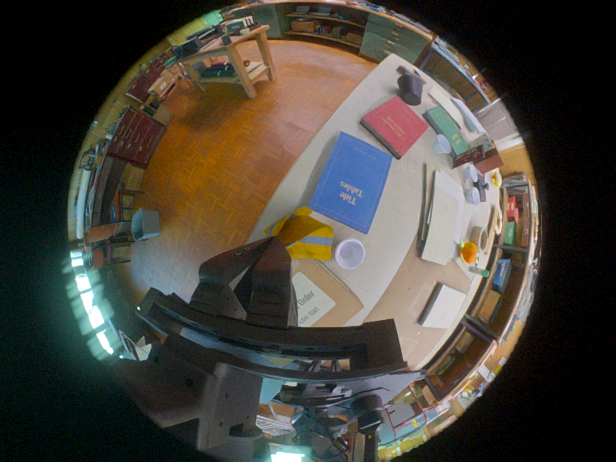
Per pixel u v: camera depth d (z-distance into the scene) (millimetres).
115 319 972
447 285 335
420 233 331
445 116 268
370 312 351
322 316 255
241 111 1070
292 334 53
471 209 314
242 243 1136
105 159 405
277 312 60
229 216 1129
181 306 59
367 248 343
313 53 972
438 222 306
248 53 995
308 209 326
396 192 331
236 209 1123
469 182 308
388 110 291
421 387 905
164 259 1196
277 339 51
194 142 1107
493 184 289
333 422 110
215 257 86
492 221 286
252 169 1099
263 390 340
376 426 162
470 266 322
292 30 765
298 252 243
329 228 273
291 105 1049
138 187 1154
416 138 293
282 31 755
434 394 556
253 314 61
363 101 317
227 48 362
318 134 332
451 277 333
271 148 1083
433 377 1002
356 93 316
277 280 68
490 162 202
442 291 315
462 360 745
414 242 335
